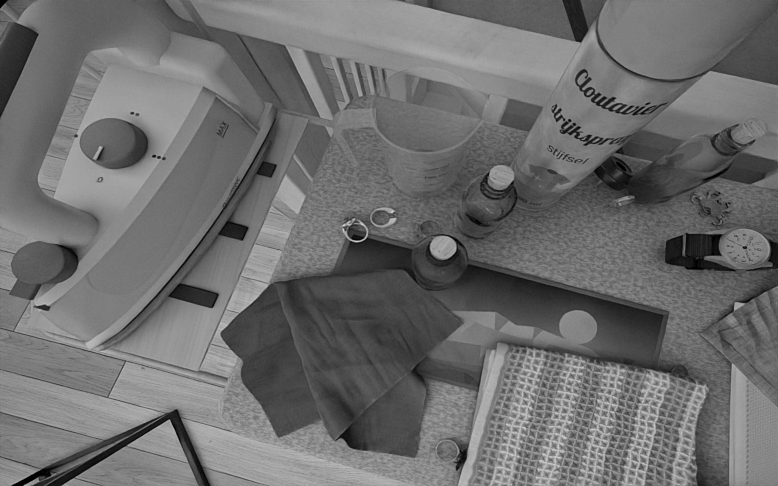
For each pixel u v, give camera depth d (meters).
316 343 0.271
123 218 0.239
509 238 0.301
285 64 0.533
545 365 0.272
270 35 0.328
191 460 1.090
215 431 1.124
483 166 0.312
